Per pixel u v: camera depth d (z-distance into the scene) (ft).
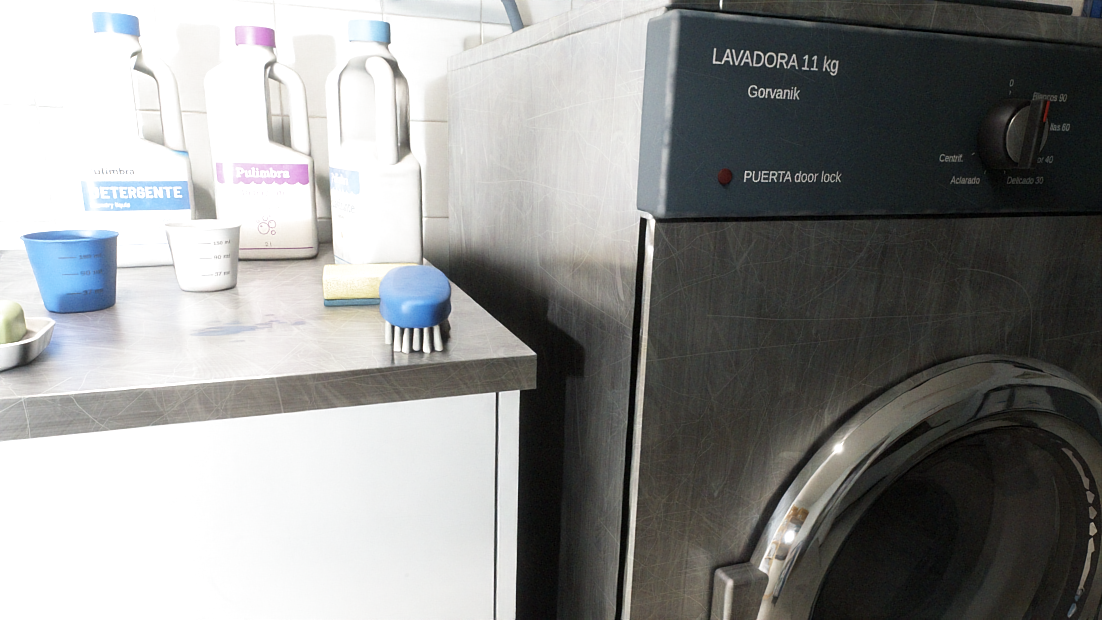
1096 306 2.364
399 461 2.007
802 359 1.992
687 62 1.605
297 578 1.991
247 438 1.845
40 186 3.257
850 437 2.030
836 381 2.057
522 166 2.589
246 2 3.351
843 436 2.042
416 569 2.113
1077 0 2.472
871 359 2.082
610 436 2.028
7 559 1.723
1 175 3.198
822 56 1.721
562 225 2.264
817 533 1.996
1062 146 2.071
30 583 1.755
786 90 1.709
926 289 2.086
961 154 1.949
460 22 3.696
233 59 2.949
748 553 2.110
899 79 1.815
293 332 2.061
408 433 1.994
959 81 1.883
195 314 2.224
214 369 1.731
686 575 2.048
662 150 1.652
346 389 1.767
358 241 2.749
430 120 3.771
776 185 1.770
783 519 2.030
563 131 2.205
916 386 2.073
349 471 1.963
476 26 3.728
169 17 3.261
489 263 3.082
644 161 1.731
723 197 1.726
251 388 1.688
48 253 2.116
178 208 2.924
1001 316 2.223
